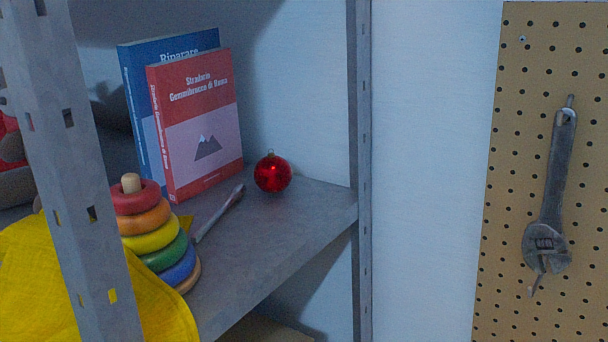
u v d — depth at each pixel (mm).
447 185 700
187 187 768
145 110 704
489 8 586
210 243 652
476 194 679
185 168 758
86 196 372
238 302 550
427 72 658
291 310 1000
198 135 767
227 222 701
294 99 805
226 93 799
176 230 552
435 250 749
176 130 729
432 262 760
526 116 583
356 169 762
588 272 605
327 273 902
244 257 617
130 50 667
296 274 953
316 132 803
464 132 658
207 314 523
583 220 587
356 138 742
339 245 861
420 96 676
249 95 860
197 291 560
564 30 530
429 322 805
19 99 343
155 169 738
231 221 703
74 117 353
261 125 868
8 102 687
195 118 755
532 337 681
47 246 566
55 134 344
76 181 363
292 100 808
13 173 765
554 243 590
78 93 352
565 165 559
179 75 715
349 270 868
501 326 703
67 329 486
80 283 393
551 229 588
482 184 669
